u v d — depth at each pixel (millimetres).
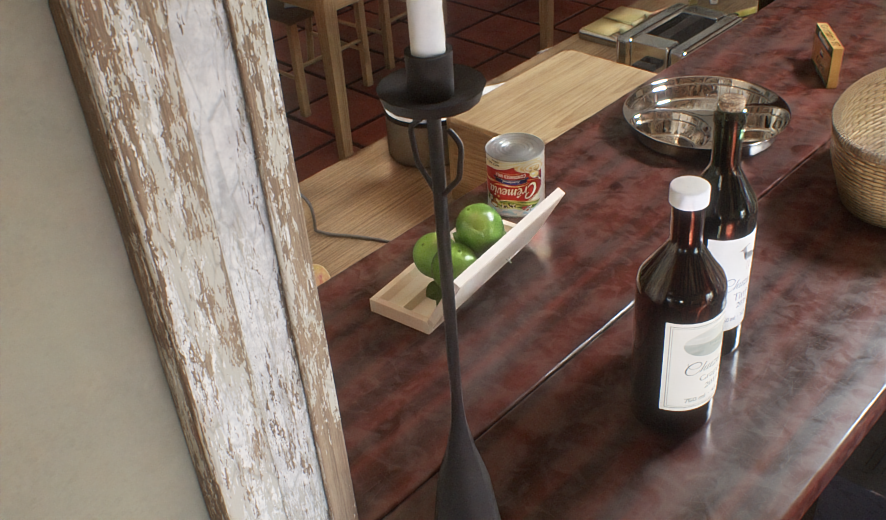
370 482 954
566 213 1329
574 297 1174
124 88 520
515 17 5016
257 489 719
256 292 663
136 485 675
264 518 738
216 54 569
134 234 575
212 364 640
